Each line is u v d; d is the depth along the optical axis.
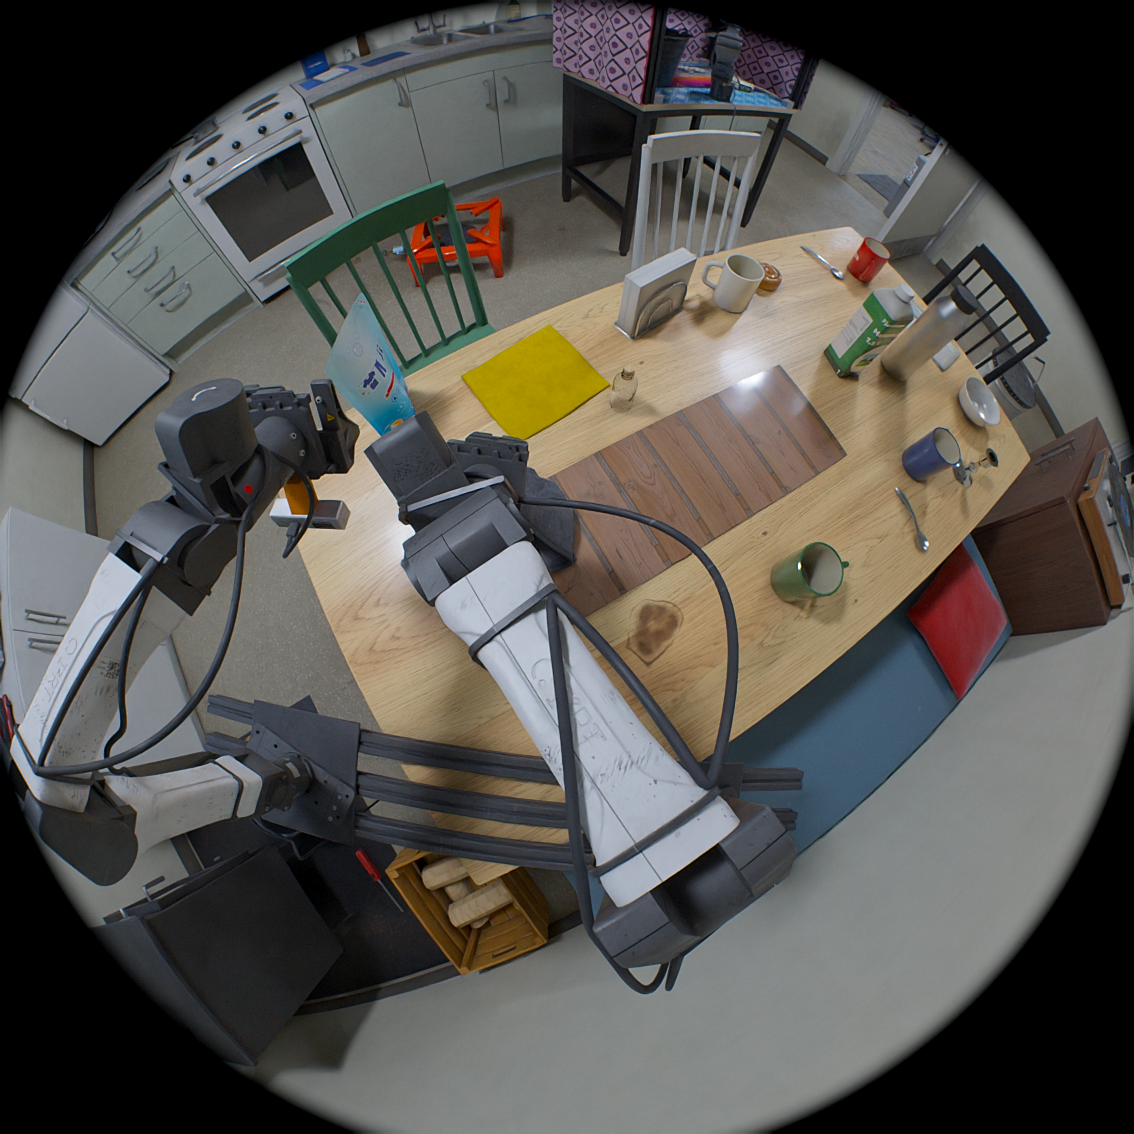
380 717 0.597
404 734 0.593
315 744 0.553
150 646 0.226
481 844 0.539
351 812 0.537
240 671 1.328
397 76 0.888
